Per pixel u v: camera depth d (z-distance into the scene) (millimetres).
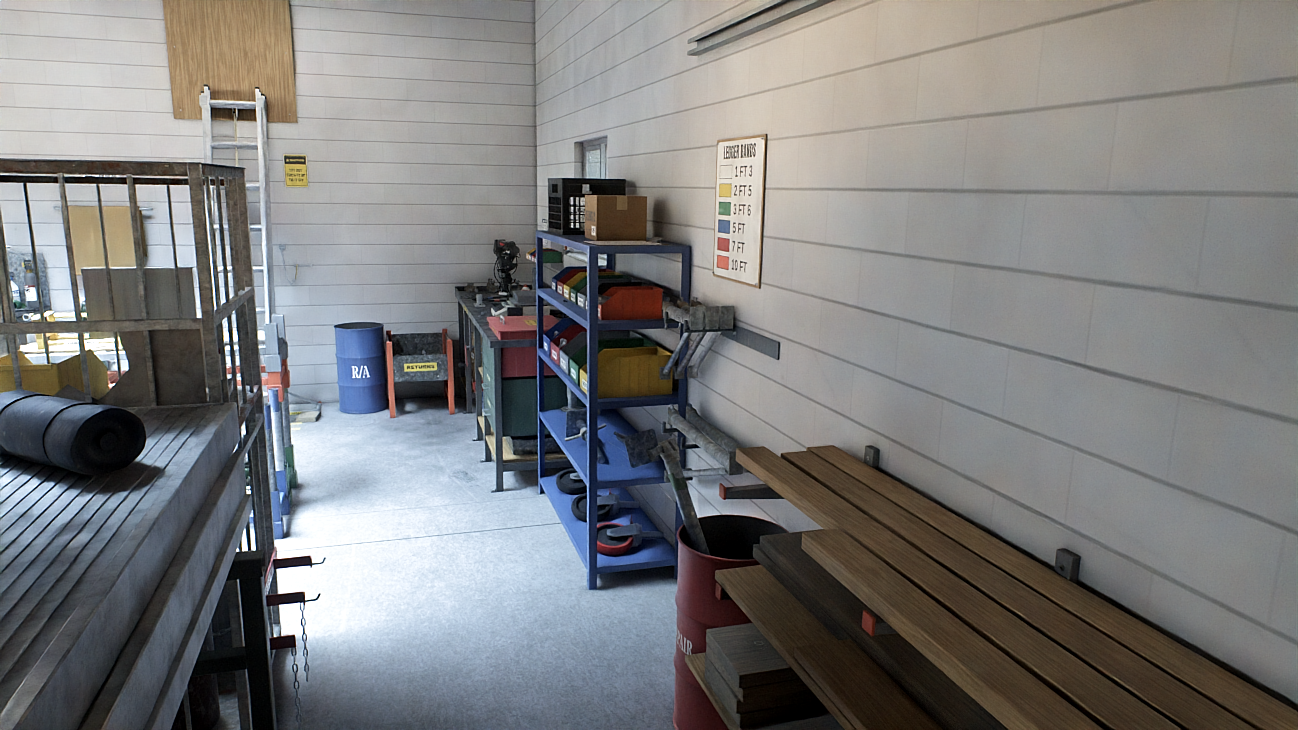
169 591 1473
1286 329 1234
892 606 1503
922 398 2086
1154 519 1464
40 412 1739
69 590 1245
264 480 3176
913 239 2091
